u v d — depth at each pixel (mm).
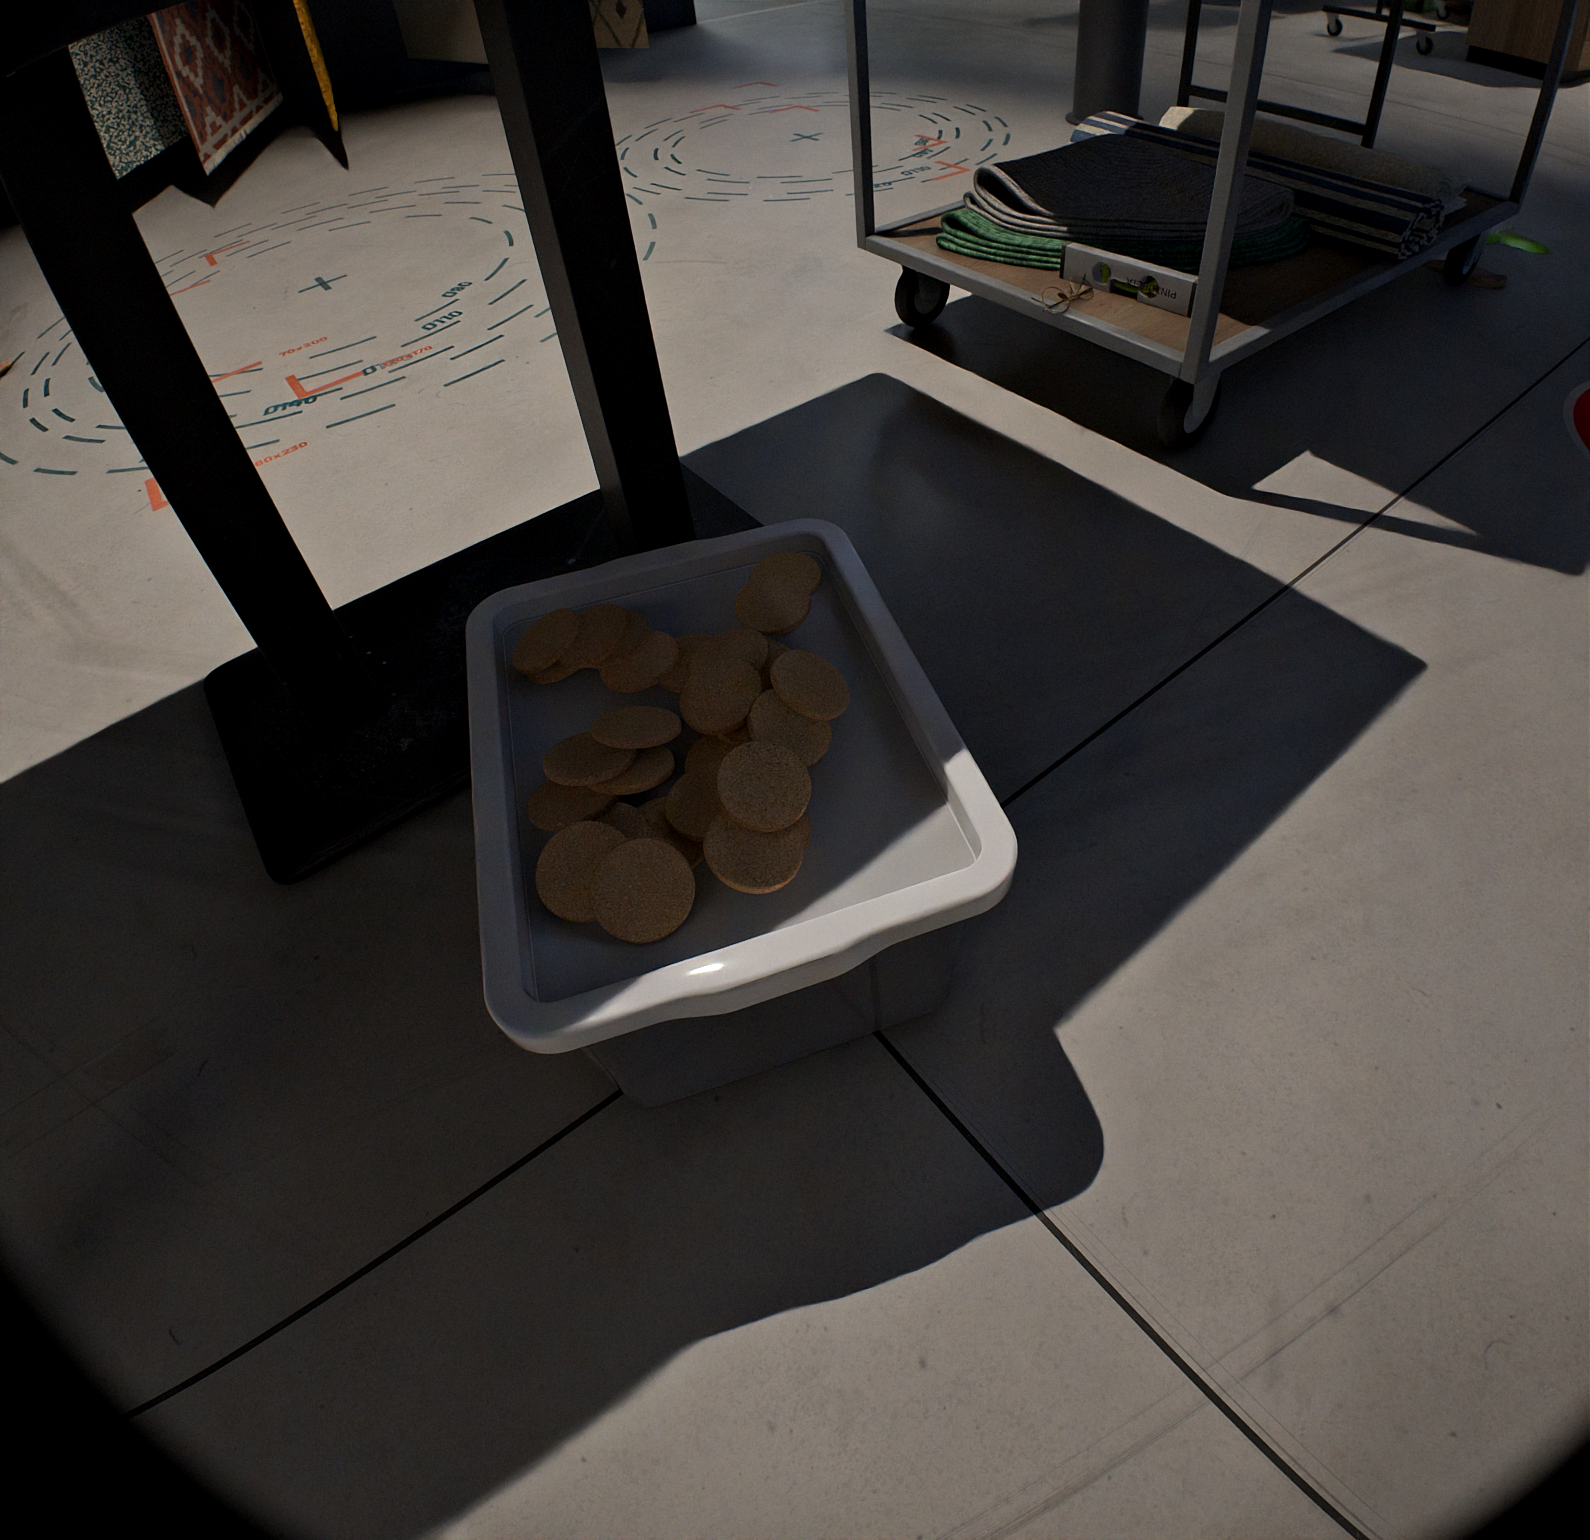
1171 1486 513
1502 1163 636
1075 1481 520
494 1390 568
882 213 2158
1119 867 849
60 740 1029
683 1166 678
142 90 2714
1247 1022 736
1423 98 2988
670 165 2560
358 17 3566
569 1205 658
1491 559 1144
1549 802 870
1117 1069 716
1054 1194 652
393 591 1179
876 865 624
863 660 766
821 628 800
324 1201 659
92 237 620
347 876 878
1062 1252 623
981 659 1056
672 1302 609
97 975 800
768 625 792
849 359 1612
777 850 612
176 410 726
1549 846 834
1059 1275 612
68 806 953
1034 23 4079
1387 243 1384
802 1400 563
